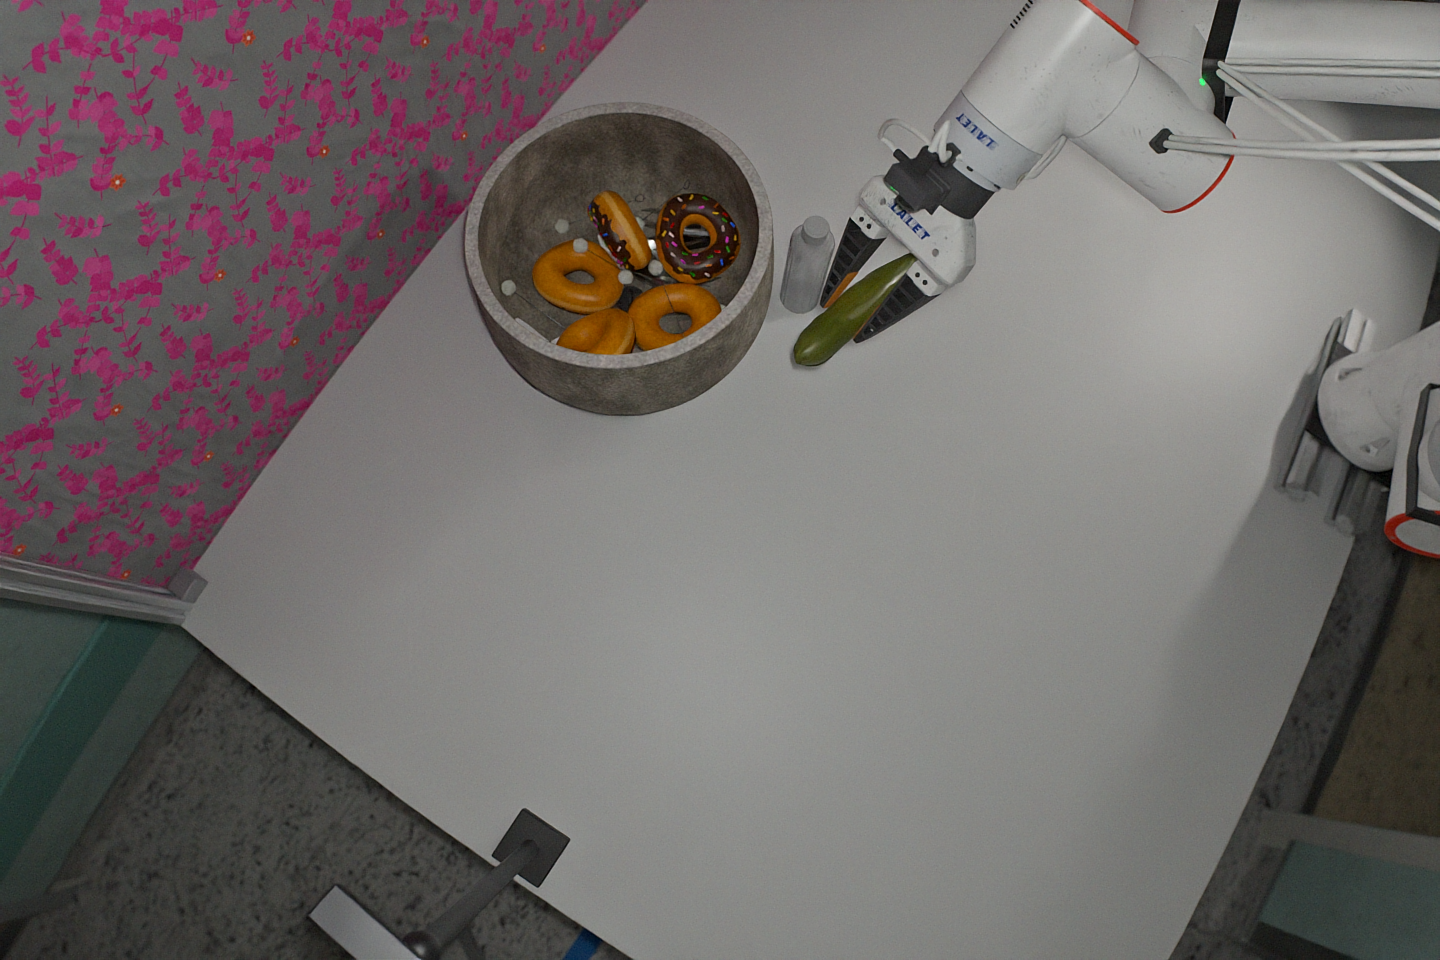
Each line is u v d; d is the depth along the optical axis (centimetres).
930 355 94.5
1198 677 85.8
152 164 55.7
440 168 89.4
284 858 147.2
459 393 93.0
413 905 145.7
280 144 66.4
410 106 78.7
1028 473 91.2
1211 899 145.9
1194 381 94.1
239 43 56.4
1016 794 82.9
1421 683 155.7
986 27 106.4
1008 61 52.0
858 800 82.8
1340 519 87.2
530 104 97.7
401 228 89.4
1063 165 101.0
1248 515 90.2
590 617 87.2
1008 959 78.9
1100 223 99.1
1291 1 50.3
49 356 56.3
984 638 86.8
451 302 95.7
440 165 89.0
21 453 58.2
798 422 92.4
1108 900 80.2
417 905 145.7
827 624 87.1
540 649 86.3
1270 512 90.3
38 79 43.8
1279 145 42.6
